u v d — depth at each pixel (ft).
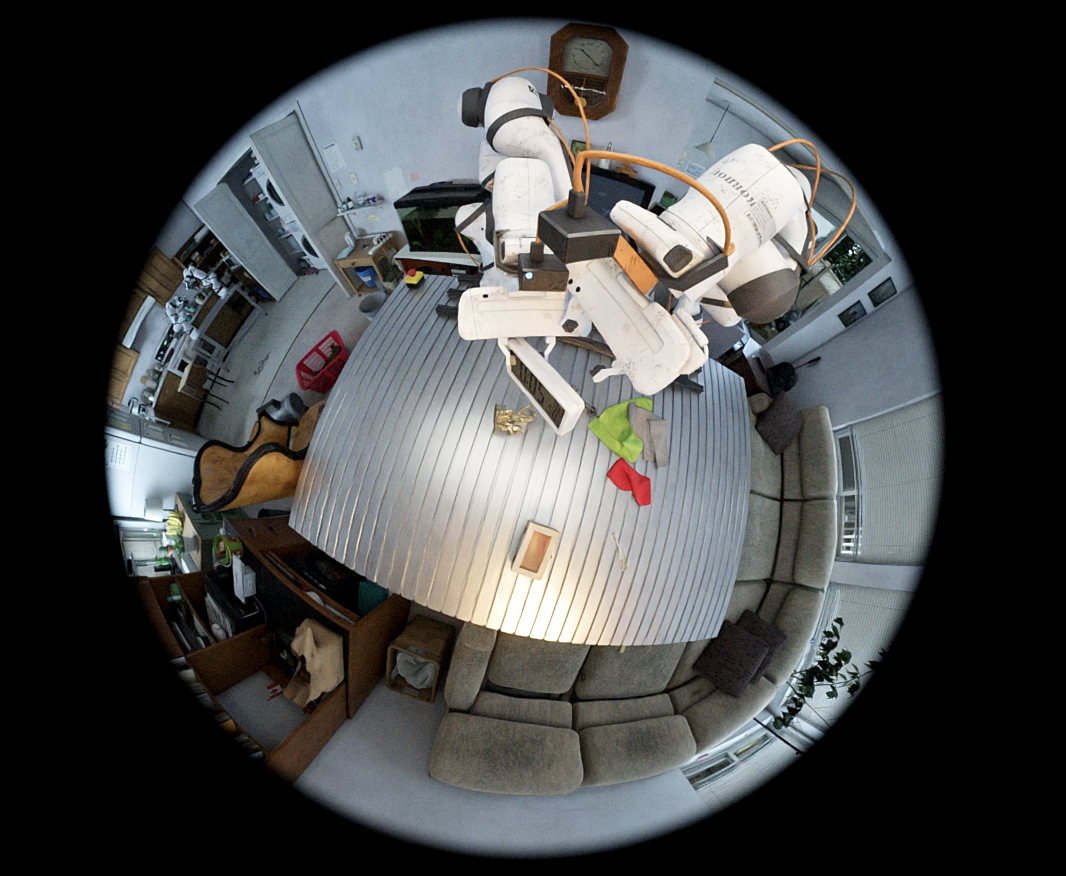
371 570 1.870
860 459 1.898
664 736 1.347
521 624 1.850
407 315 2.665
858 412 2.000
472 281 2.819
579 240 0.336
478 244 1.764
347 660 1.700
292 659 1.435
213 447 1.578
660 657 2.780
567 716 2.104
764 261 0.378
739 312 0.594
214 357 4.399
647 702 2.245
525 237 0.658
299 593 1.887
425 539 2.015
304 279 6.582
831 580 1.797
